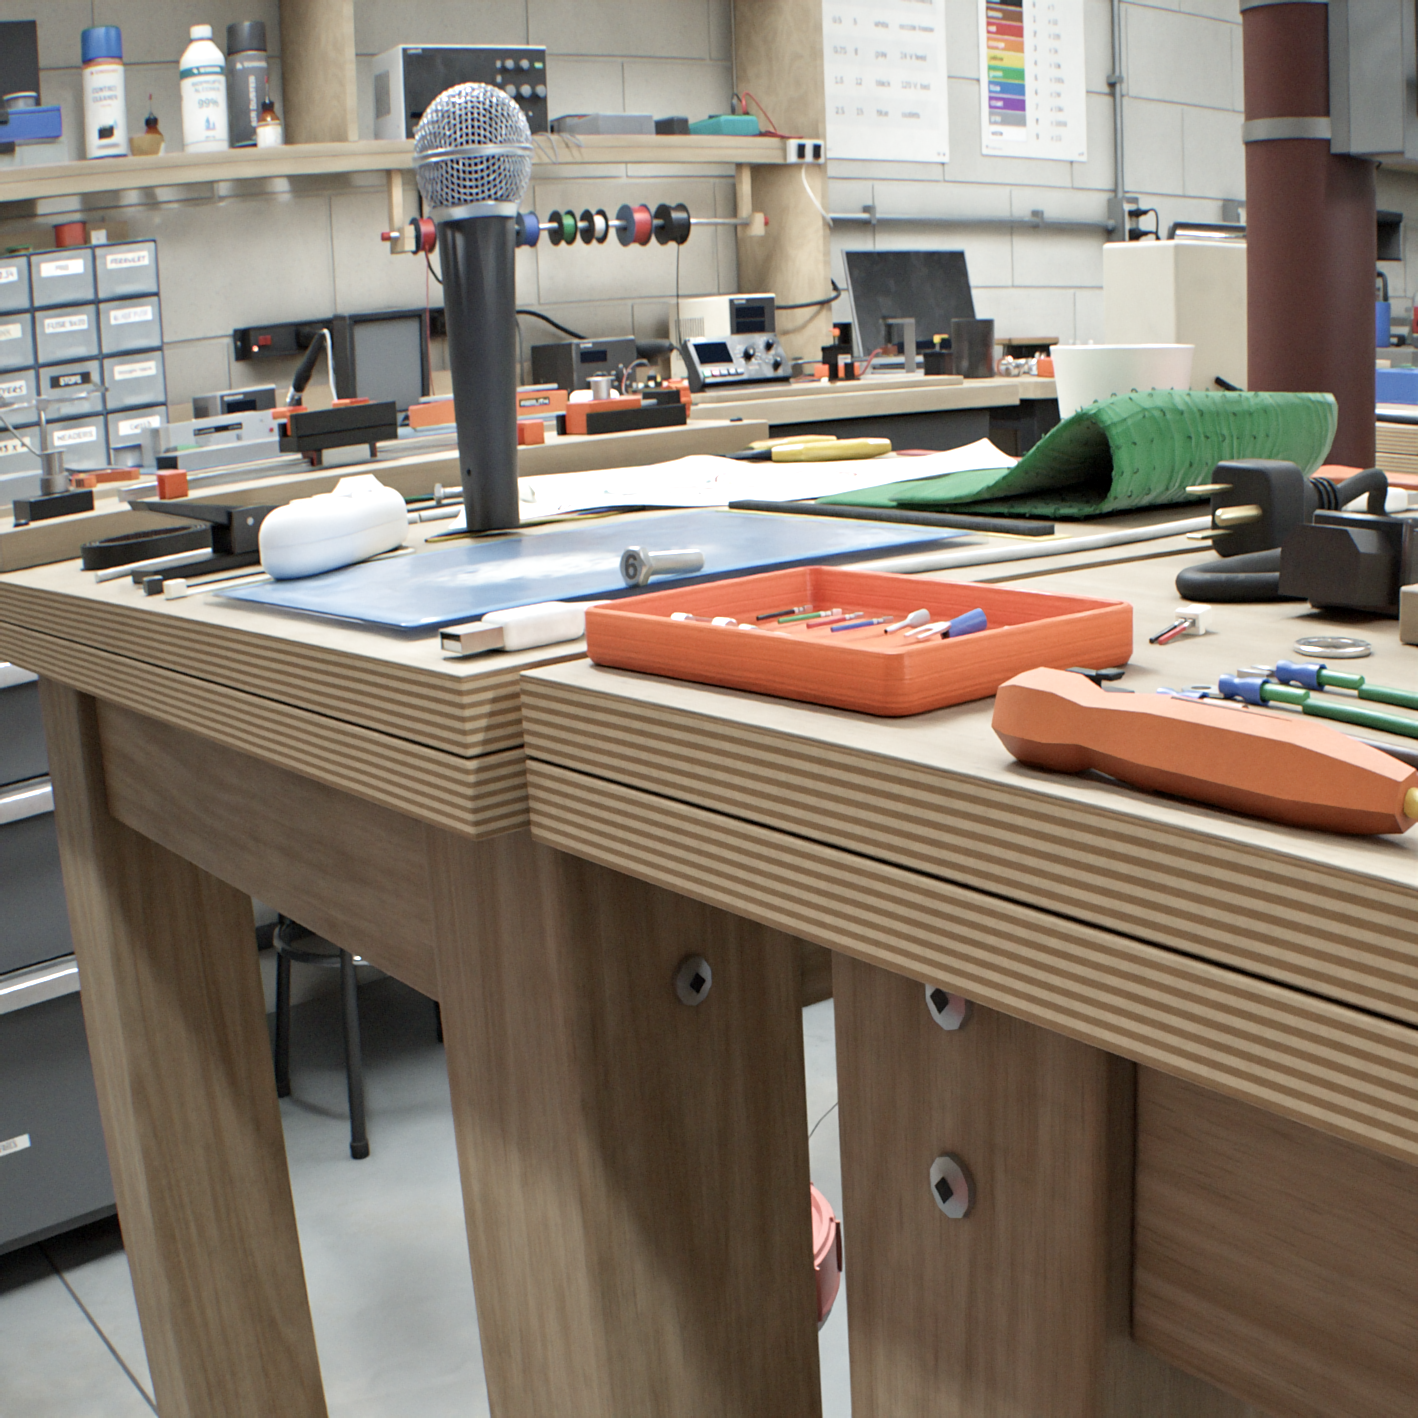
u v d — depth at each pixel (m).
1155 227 4.046
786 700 0.360
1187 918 0.268
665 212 2.979
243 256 2.656
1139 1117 0.370
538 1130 0.541
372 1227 2.256
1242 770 0.263
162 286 2.577
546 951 0.511
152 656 0.591
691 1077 0.546
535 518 0.736
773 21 3.053
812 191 3.085
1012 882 0.296
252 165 2.375
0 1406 1.865
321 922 0.672
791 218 3.145
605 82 3.018
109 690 0.642
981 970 0.307
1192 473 0.661
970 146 3.619
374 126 2.646
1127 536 0.583
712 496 0.805
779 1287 0.589
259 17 2.564
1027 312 3.833
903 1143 0.418
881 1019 0.414
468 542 0.693
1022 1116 0.383
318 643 0.474
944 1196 0.405
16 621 0.746
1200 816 0.269
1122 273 1.412
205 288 2.627
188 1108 0.956
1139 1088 0.369
